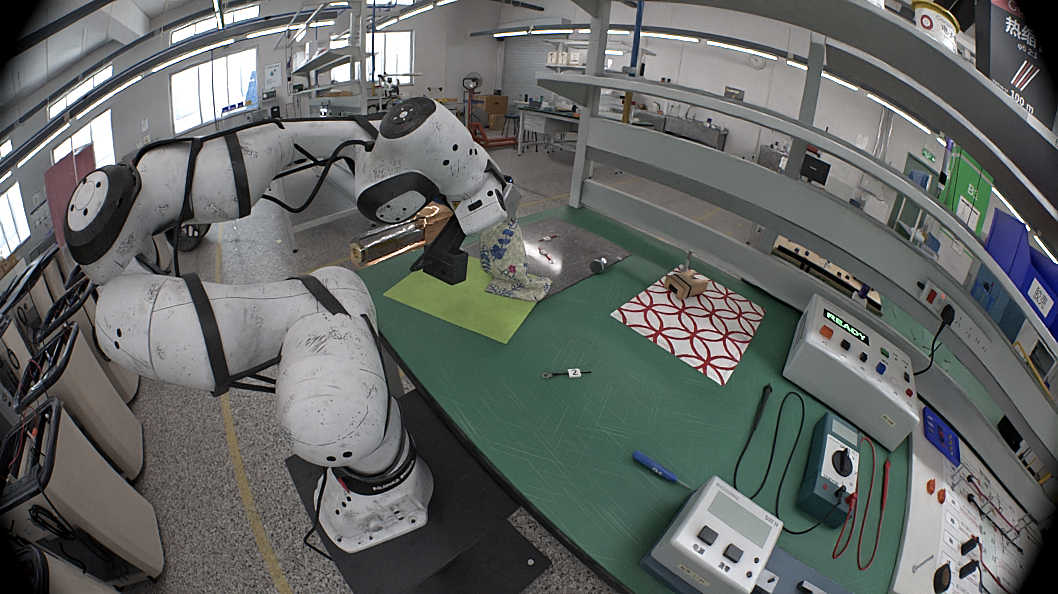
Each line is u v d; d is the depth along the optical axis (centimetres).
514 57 877.4
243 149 28.0
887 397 35.4
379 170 37.4
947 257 188.7
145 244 22.1
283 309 29.4
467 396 47.3
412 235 191.0
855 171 402.6
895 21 14.1
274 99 577.1
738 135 558.6
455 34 796.9
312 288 31.6
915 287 41.3
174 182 22.5
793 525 30.1
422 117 33.6
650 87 54.5
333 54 196.3
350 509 40.7
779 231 66.5
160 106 356.2
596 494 36.4
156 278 20.3
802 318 61.6
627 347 58.0
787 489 34.8
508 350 55.5
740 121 542.6
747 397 49.1
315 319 29.1
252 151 29.1
